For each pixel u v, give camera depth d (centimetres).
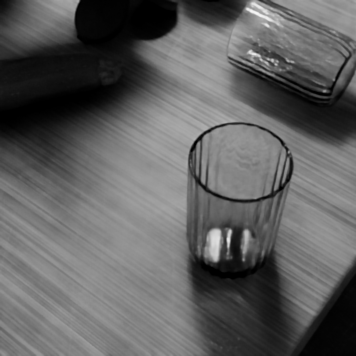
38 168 52.6
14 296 45.3
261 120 56.3
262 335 43.8
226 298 45.5
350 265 47.4
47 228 48.9
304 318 44.6
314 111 57.1
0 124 55.5
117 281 46.2
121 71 57.1
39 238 48.4
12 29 63.5
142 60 60.9
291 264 47.3
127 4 60.3
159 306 45.0
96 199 50.7
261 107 57.3
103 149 53.9
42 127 55.4
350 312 75.2
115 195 51.0
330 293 46.0
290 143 54.7
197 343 43.4
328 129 55.8
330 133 55.5
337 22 65.0
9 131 55.0
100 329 43.9
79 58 55.5
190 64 60.7
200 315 44.7
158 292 45.7
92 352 42.8
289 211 50.3
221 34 63.5
